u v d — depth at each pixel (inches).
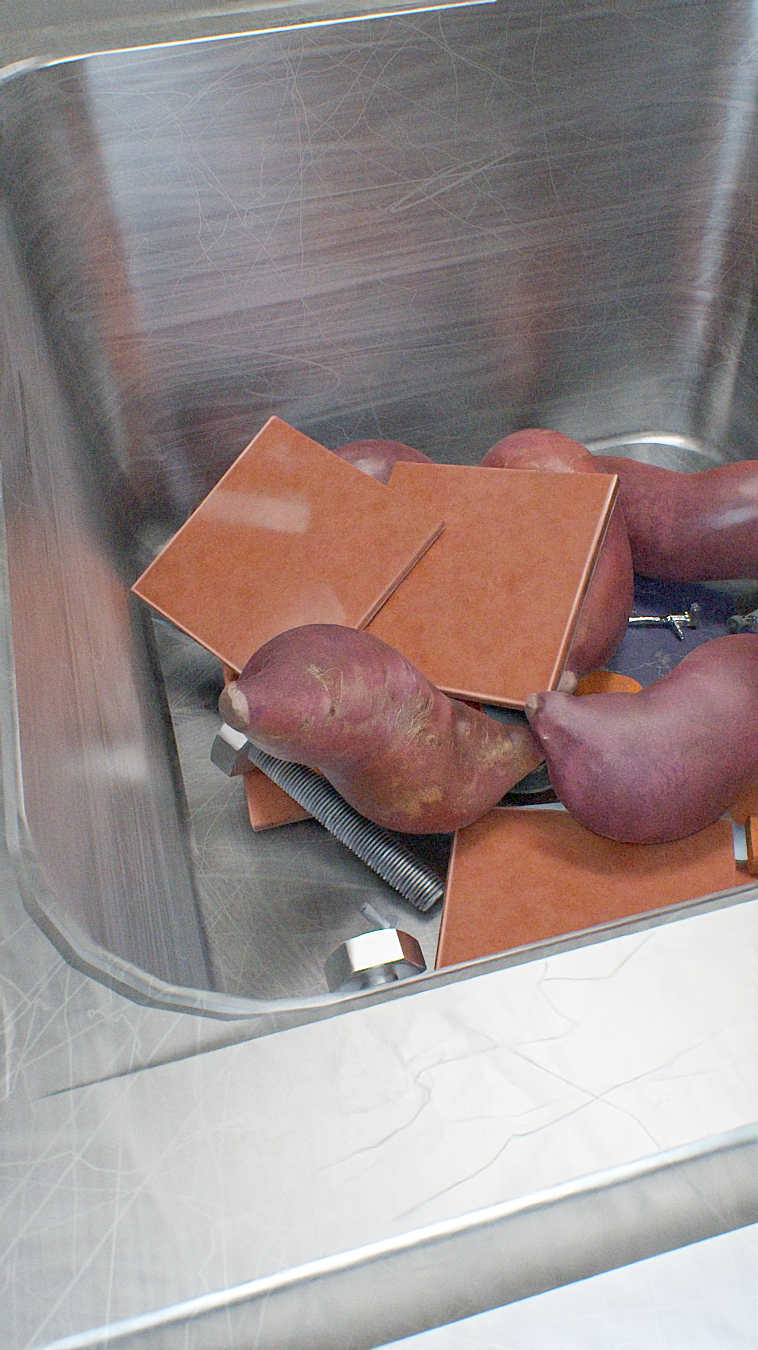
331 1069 6.91
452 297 25.54
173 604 23.72
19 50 20.18
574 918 18.94
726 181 24.95
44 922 7.79
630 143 24.12
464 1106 6.71
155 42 20.38
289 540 23.37
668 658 24.19
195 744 23.10
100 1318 6.01
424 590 22.28
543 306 26.35
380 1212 6.32
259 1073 6.91
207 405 25.76
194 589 23.68
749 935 7.42
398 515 22.75
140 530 26.63
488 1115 6.67
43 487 14.55
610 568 22.05
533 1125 6.62
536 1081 6.80
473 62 22.07
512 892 19.51
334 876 20.76
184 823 21.66
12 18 59.80
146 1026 7.16
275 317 24.70
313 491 23.60
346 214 23.51
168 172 21.96
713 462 28.94
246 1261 6.17
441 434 28.12
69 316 22.43
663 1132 6.56
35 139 20.37
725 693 18.86
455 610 21.75
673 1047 6.91
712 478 23.73
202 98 21.19
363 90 21.88
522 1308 6.18
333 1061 6.94
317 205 23.21
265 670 16.64
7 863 8.06
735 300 26.56
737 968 7.26
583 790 18.70
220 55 20.76
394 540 22.58
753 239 25.43
